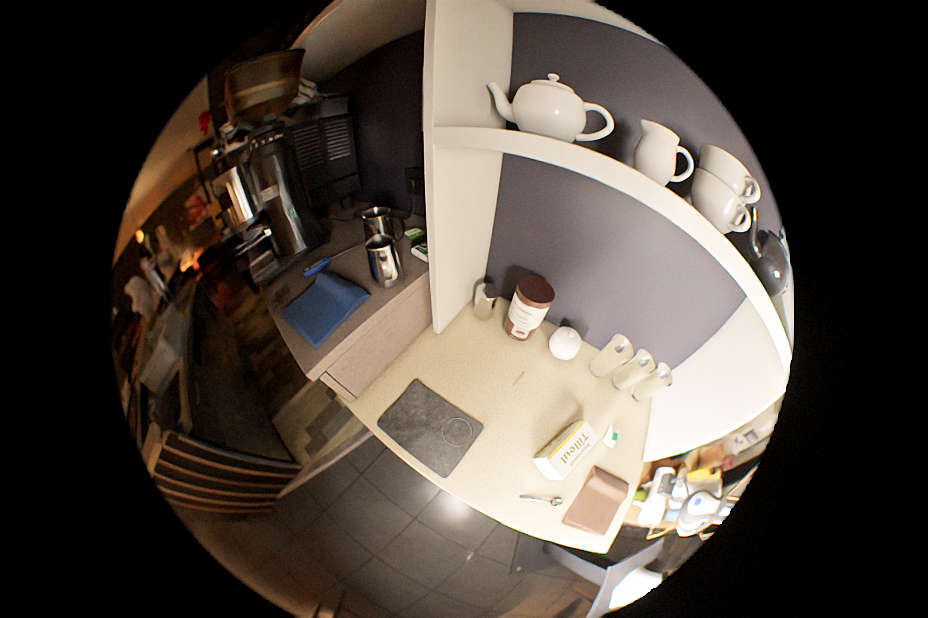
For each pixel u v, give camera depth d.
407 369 0.500
